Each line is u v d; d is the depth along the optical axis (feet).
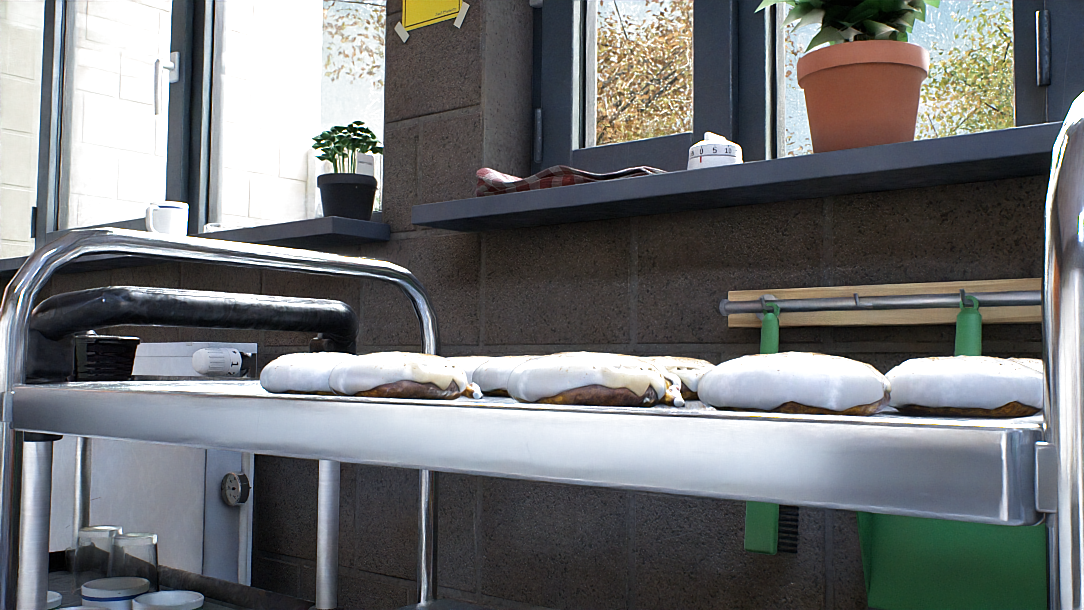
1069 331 1.242
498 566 5.427
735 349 4.621
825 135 4.192
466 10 5.778
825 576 4.298
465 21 5.794
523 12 5.955
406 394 2.481
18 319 2.930
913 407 2.139
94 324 3.460
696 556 4.677
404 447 1.931
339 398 2.061
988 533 3.609
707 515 4.652
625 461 1.631
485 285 5.589
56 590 5.210
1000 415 2.095
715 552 4.616
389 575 5.944
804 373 1.876
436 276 5.830
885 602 3.786
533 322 5.362
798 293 4.294
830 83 4.148
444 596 5.661
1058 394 1.248
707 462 1.543
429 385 2.489
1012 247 3.891
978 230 3.974
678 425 1.576
